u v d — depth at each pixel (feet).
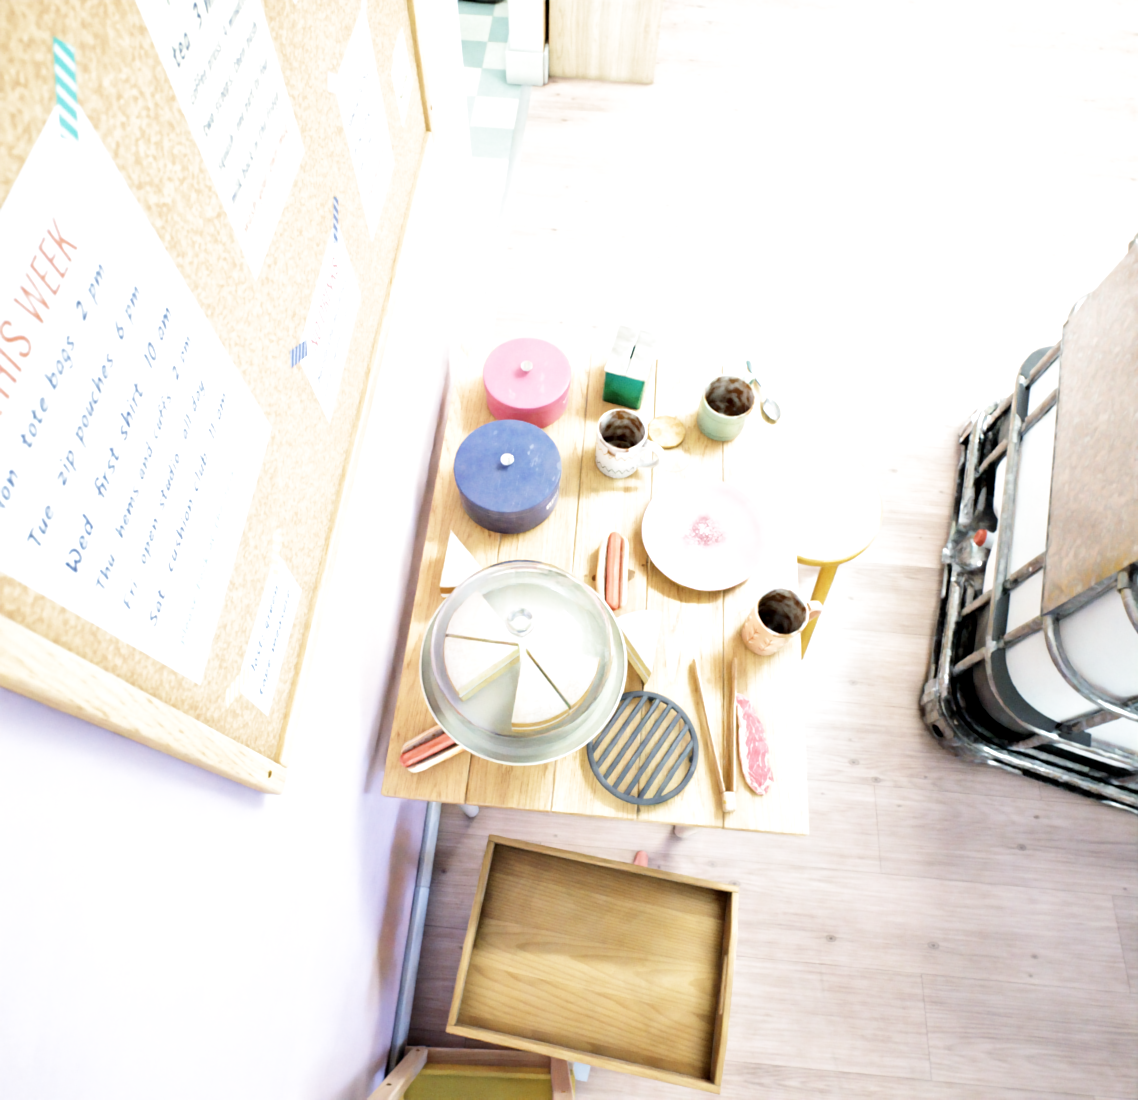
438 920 5.491
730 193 8.694
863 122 9.260
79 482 1.278
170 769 1.751
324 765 2.932
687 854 5.704
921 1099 5.069
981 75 9.690
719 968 4.069
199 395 1.653
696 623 3.923
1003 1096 5.080
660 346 7.736
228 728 1.951
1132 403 4.447
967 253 8.357
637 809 3.540
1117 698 4.527
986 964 5.415
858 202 8.667
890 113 9.341
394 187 3.046
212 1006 2.090
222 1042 2.179
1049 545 4.896
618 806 3.537
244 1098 2.387
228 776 1.990
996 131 9.232
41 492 1.189
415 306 3.763
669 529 4.104
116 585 1.410
